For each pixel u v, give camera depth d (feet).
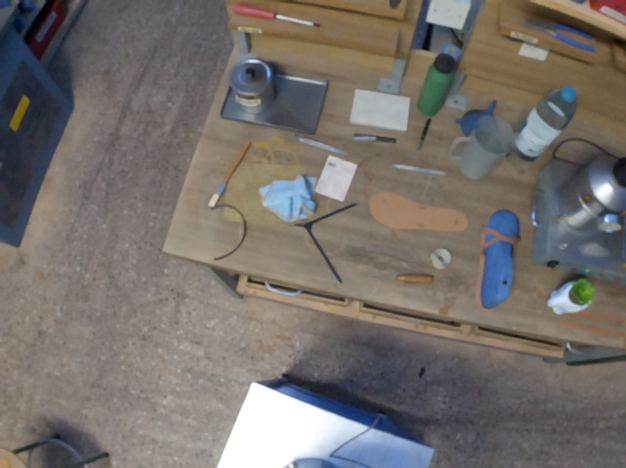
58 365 6.068
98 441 5.757
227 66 4.199
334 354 6.168
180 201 3.802
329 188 3.828
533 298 3.556
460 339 5.576
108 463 5.665
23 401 5.873
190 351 6.171
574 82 3.392
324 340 6.224
